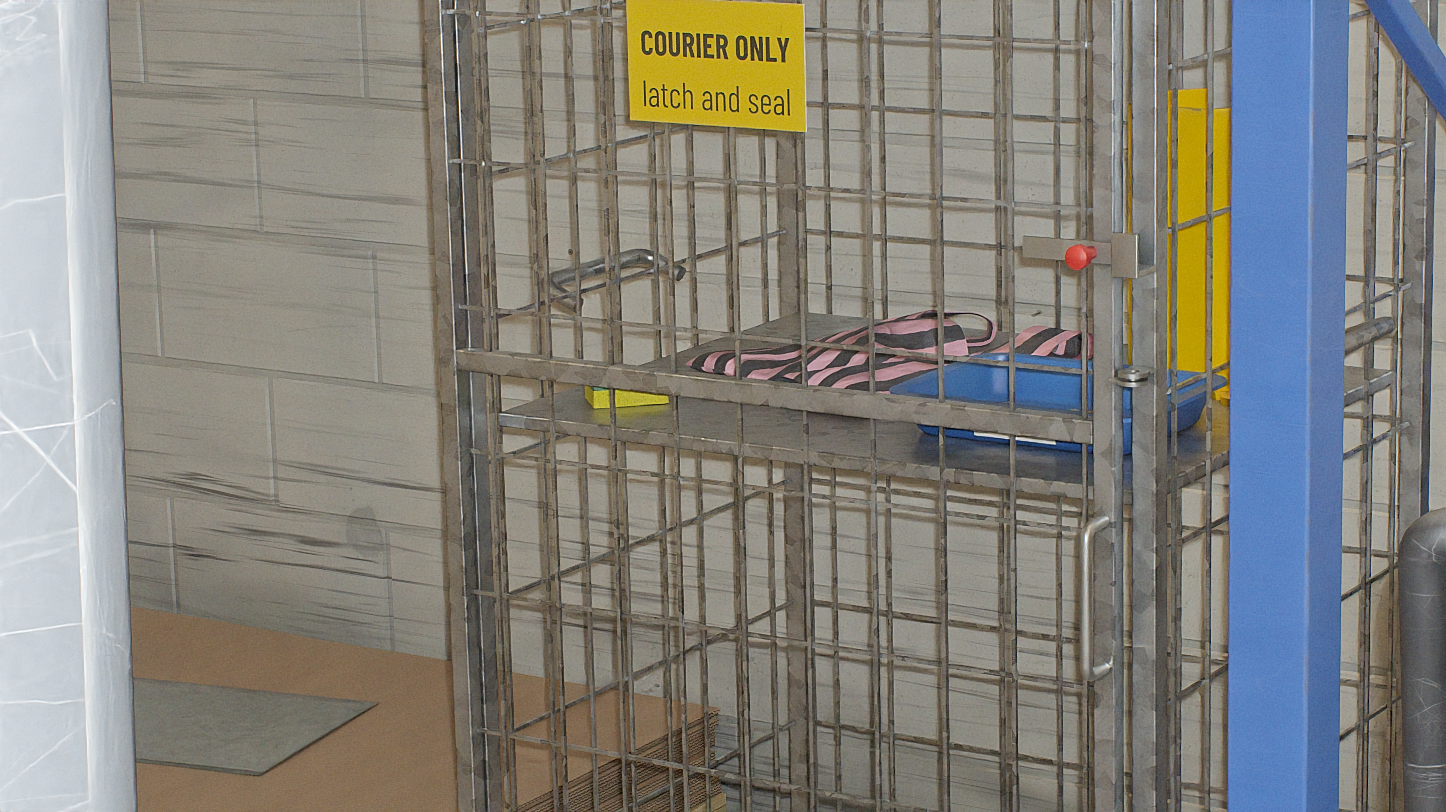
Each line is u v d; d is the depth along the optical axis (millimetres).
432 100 3605
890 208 4575
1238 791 3176
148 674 5013
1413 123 3745
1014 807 3403
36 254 310
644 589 4910
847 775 4788
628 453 4878
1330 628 3151
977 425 3334
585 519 3902
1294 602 3109
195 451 5310
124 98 5248
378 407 5103
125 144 5265
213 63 5143
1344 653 4351
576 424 3662
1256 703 3149
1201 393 3518
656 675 4928
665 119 3453
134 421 5364
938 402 3359
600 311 4856
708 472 4812
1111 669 3308
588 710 4798
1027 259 4482
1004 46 4439
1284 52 3012
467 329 3669
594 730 3954
